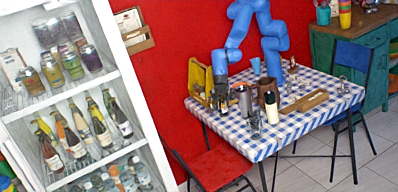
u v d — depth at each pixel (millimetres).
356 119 2677
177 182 2523
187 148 2463
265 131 1773
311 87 2044
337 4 2577
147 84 2142
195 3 2118
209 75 2027
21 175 1350
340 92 1907
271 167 2593
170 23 2081
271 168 2584
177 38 2137
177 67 2205
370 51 2147
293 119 1807
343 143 2641
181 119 2354
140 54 2054
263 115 1904
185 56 2207
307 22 2622
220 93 1725
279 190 2378
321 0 2617
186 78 2265
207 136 2391
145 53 2067
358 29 2325
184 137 2418
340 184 2301
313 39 2666
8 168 1561
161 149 1633
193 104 2195
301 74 2211
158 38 2076
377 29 2436
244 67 2470
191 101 2236
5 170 1556
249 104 1878
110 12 1309
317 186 2331
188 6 2102
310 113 1819
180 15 2096
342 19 2353
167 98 2245
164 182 1713
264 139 1717
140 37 1970
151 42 1989
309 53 2743
